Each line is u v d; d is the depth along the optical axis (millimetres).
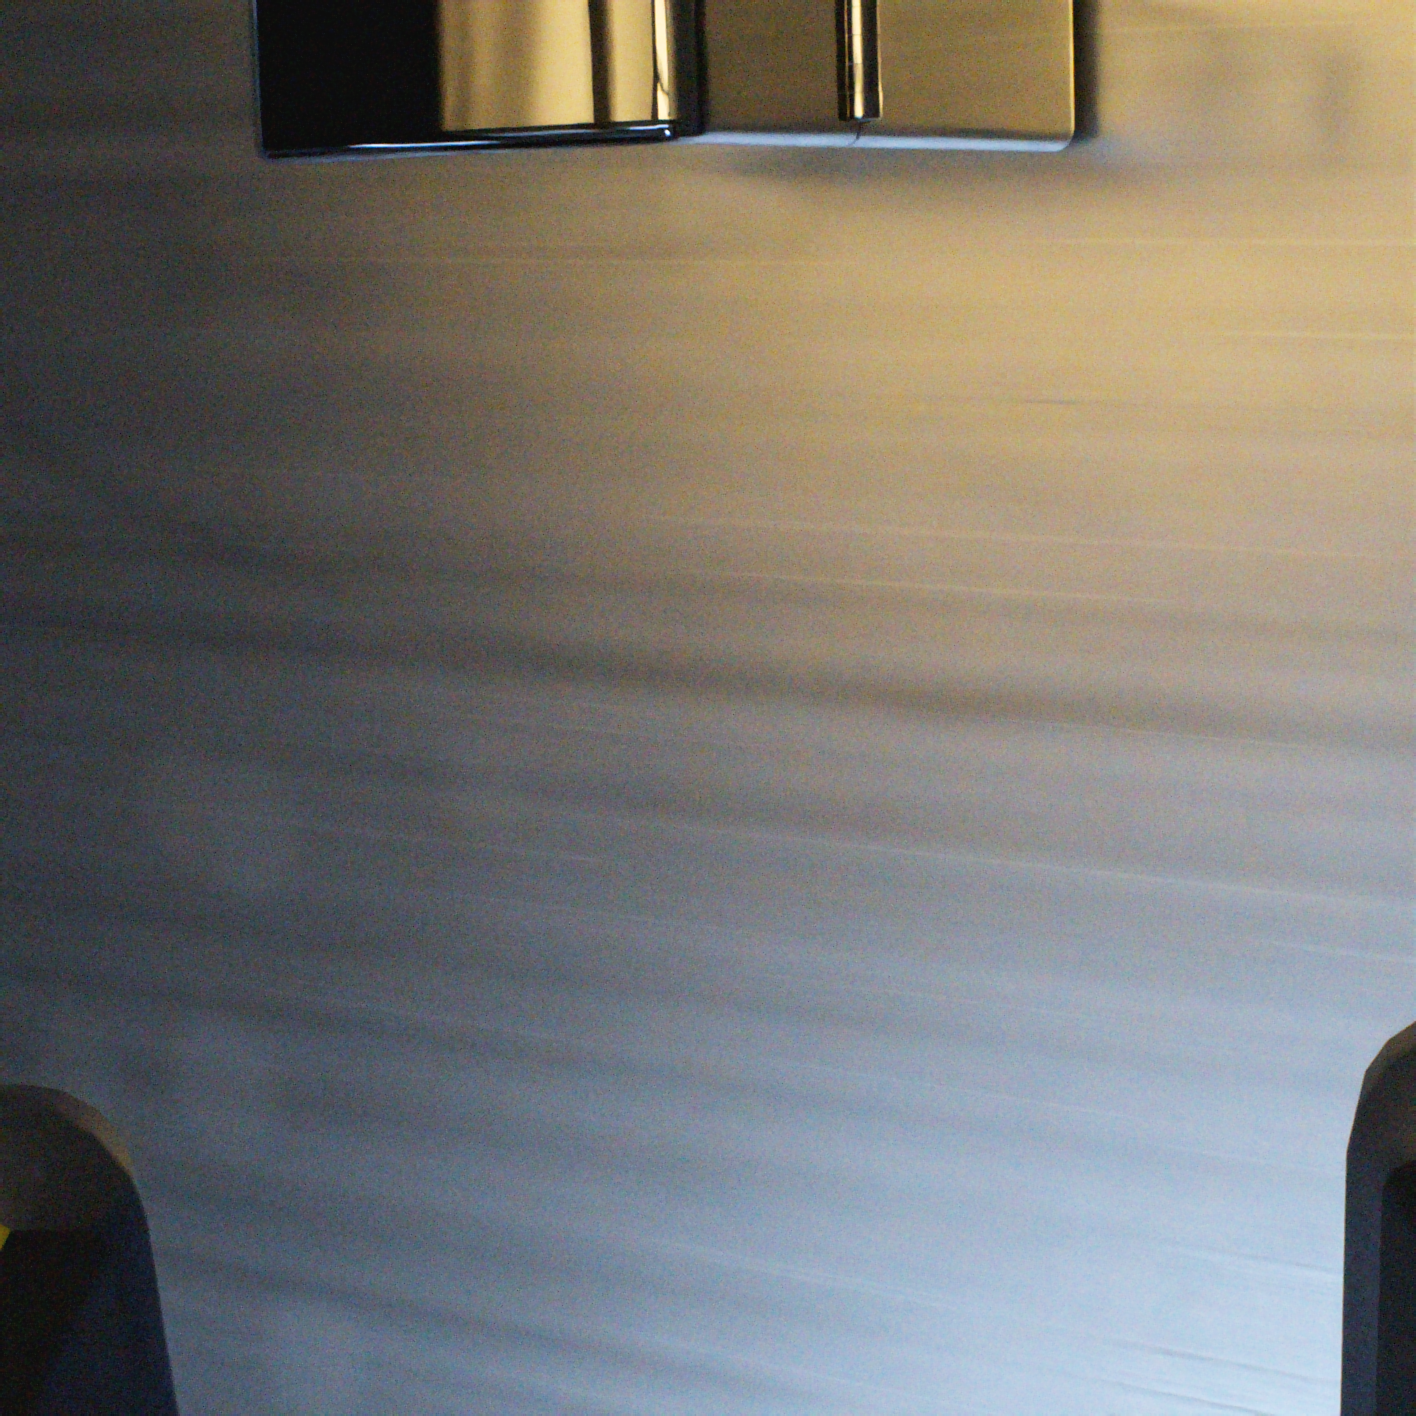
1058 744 264
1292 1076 257
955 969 272
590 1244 296
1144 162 254
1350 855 252
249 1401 322
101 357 315
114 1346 93
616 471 284
